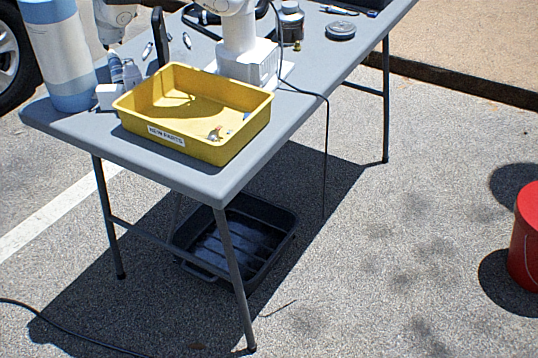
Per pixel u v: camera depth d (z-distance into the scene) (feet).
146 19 10.965
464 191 7.020
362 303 5.810
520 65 8.613
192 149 3.809
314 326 5.622
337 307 5.783
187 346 5.486
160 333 5.619
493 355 5.319
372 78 9.076
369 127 8.087
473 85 8.561
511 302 5.760
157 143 4.013
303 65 4.763
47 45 3.938
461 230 6.529
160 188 7.248
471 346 5.398
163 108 4.322
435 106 8.428
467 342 5.431
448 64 8.710
